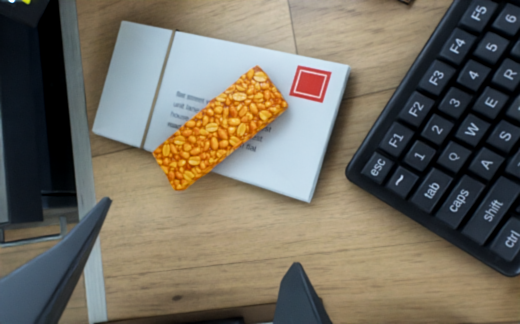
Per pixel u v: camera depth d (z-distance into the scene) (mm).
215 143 283
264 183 286
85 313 1322
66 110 448
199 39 308
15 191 337
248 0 314
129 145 341
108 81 334
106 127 333
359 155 259
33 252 1412
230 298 302
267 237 296
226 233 307
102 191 347
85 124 358
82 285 1334
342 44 288
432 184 241
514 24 232
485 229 232
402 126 247
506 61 232
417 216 248
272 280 292
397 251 266
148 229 330
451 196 238
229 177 309
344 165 281
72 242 91
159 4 341
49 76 432
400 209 251
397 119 254
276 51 288
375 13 282
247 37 312
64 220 579
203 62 306
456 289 253
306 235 287
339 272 277
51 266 82
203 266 311
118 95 330
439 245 258
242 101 278
